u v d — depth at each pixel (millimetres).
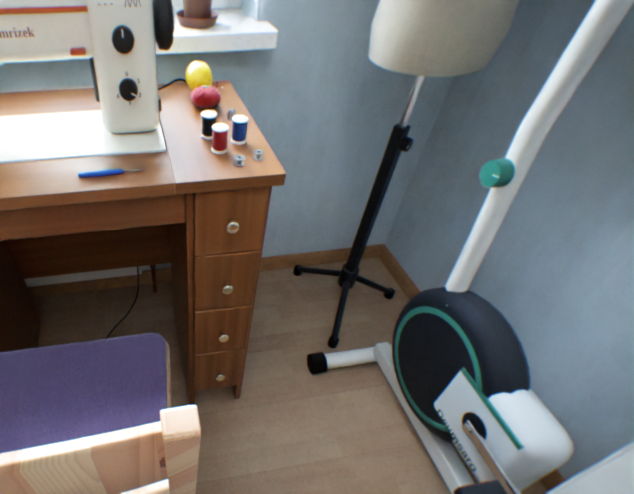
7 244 1185
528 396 802
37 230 736
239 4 1149
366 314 1490
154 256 1318
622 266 853
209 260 807
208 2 973
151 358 771
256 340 1403
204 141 767
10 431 668
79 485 287
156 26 681
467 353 874
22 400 708
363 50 1139
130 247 1276
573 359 974
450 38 790
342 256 1681
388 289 1521
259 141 769
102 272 1404
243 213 742
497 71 1091
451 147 1277
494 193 797
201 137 779
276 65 1127
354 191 1474
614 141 843
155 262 1337
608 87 843
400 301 1537
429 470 1097
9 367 756
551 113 685
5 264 1150
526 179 1042
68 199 649
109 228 760
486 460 829
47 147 741
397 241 1599
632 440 869
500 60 1078
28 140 760
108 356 774
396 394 1200
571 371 981
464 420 896
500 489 773
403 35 815
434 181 1365
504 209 801
